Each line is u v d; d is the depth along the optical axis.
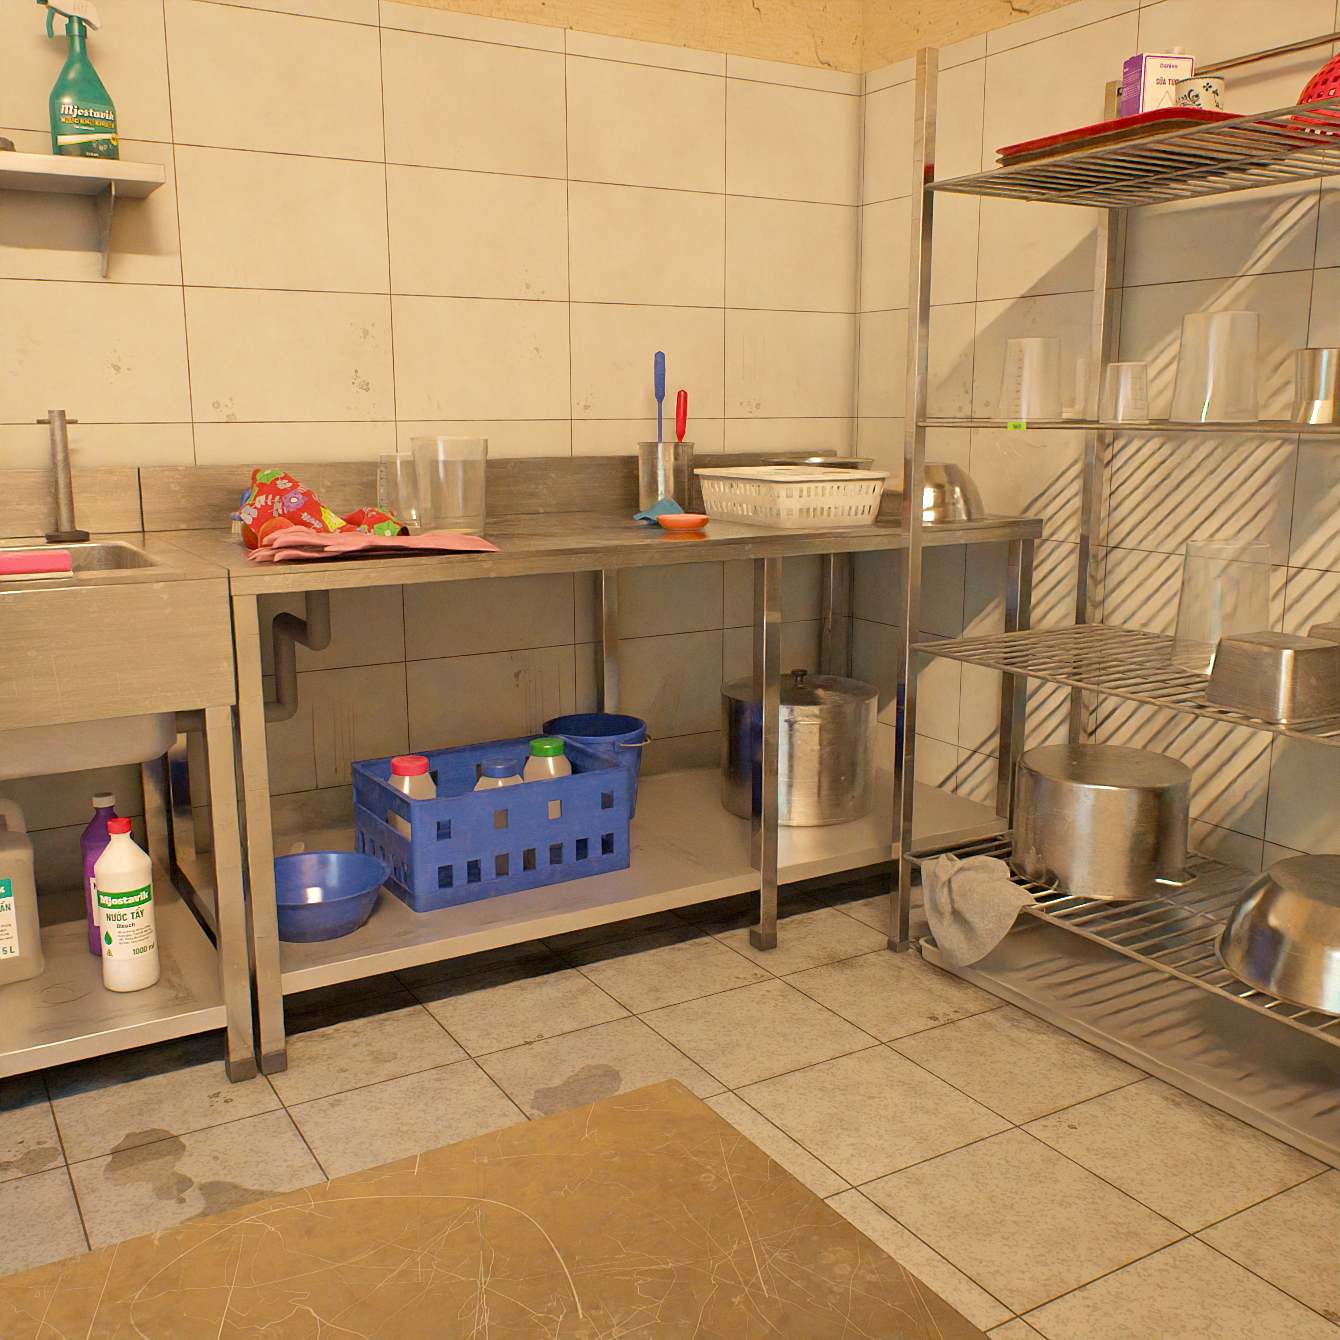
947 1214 1.724
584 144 2.831
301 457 2.635
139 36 2.369
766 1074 2.086
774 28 3.023
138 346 2.451
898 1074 2.085
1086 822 2.262
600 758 2.594
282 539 1.984
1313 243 2.226
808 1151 1.870
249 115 2.483
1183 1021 2.255
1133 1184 1.789
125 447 2.468
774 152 3.071
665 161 2.934
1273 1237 1.674
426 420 2.753
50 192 2.338
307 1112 1.977
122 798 2.568
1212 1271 1.609
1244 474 2.381
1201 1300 1.557
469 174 2.714
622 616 3.067
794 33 3.051
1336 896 1.921
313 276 2.590
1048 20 2.658
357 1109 1.985
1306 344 2.255
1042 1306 1.547
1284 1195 1.763
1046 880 2.324
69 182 2.239
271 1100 2.012
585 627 3.023
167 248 2.449
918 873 2.981
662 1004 2.332
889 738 3.310
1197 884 2.557
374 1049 2.171
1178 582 2.525
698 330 3.046
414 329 2.709
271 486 2.255
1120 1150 1.870
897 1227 1.697
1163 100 2.188
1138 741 2.645
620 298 2.933
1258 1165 1.833
